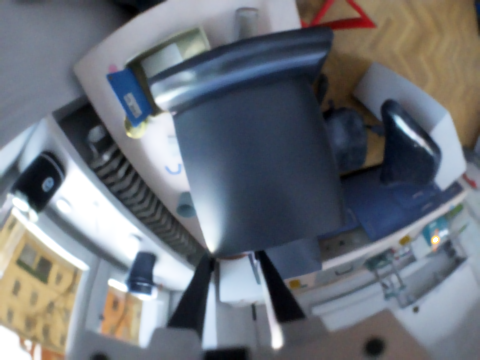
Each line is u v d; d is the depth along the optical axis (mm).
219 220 103
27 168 209
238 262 1030
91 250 555
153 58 335
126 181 602
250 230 101
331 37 64
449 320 601
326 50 69
